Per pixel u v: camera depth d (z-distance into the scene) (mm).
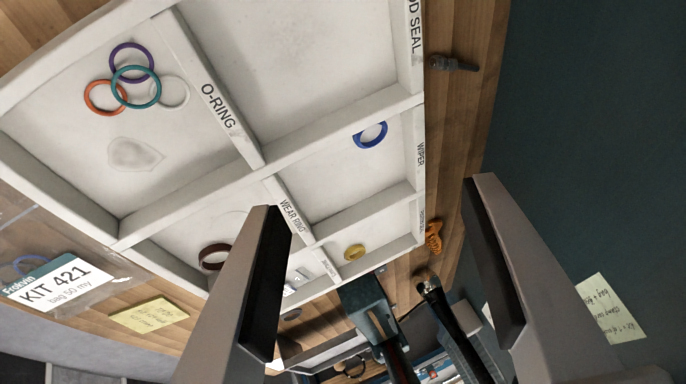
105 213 230
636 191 203
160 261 278
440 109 307
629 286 243
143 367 2693
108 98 175
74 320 330
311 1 182
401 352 648
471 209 57
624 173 208
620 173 212
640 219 209
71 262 246
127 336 403
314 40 202
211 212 283
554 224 321
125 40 156
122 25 132
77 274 260
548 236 340
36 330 1690
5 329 1560
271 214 67
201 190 239
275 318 59
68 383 2115
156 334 429
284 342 615
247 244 61
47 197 178
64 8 134
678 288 191
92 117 178
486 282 52
